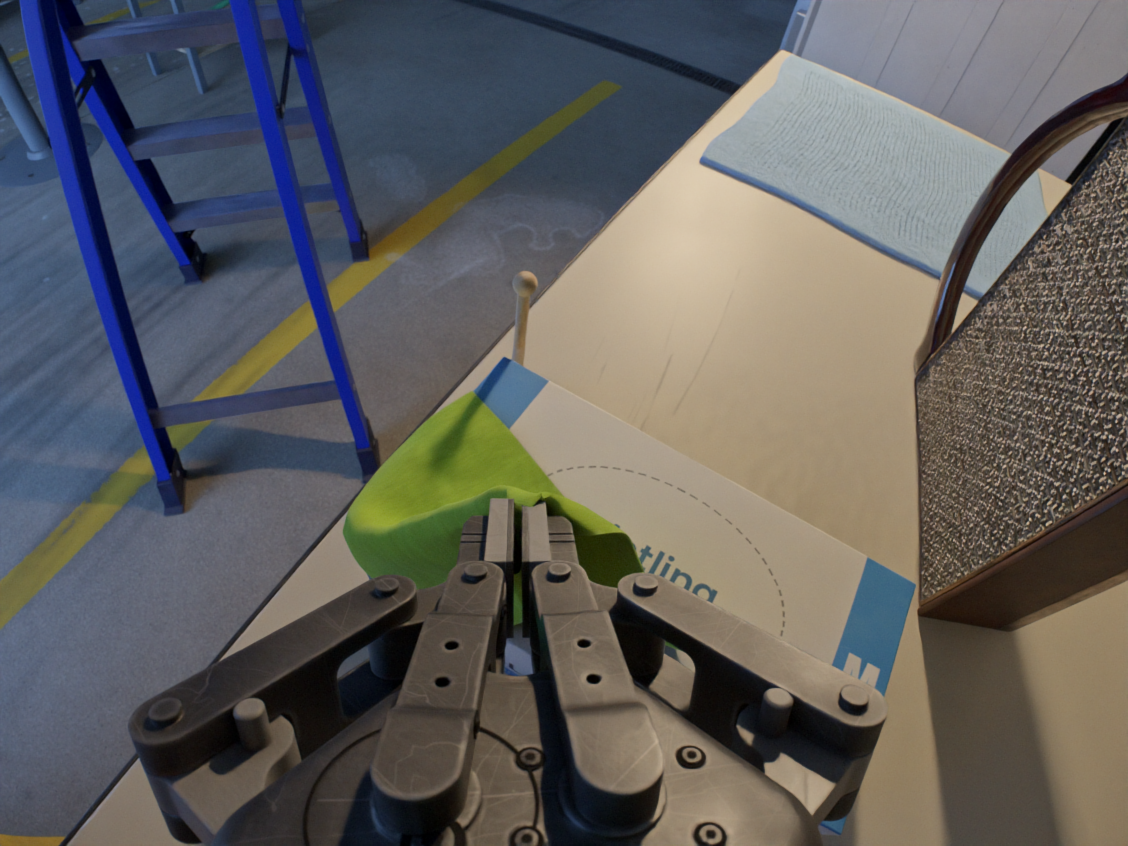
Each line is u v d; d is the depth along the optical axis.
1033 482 0.267
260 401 1.131
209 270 1.564
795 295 0.478
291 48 0.982
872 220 0.554
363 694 0.117
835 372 0.434
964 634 0.326
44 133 1.757
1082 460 0.236
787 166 0.589
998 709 0.301
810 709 0.093
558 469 0.284
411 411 1.384
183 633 1.034
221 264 1.582
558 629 0.104
